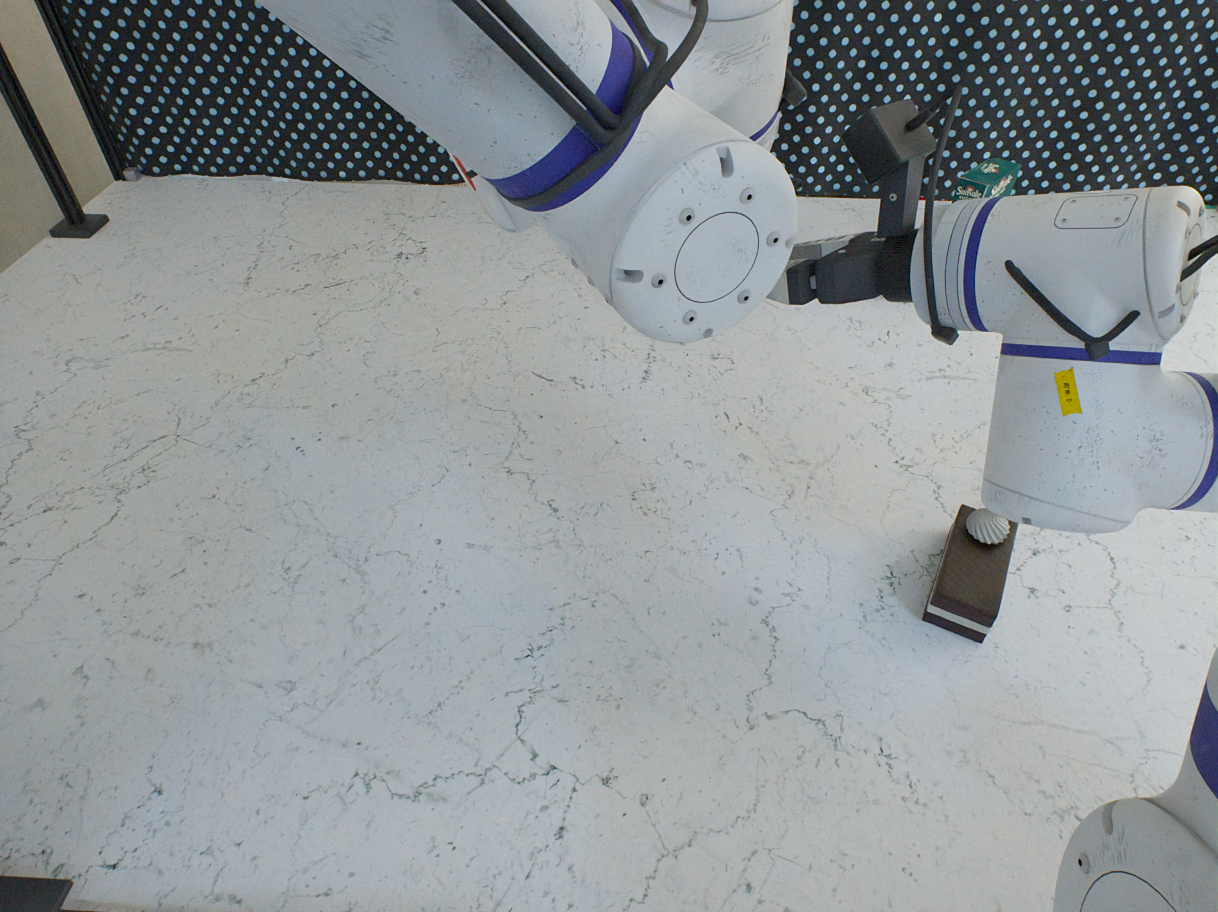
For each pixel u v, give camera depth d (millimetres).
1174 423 516
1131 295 494
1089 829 337
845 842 553
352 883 531
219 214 1251
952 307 582
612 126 310
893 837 556
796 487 812
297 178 1346
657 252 338
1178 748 607
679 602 704
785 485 814
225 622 684
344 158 1318
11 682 639
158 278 1105
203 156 1331
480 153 317
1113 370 510
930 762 597
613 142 313
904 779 587
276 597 704
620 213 333
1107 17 1125
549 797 575
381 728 613
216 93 1265
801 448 856
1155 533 770
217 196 1298
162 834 553
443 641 672
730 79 472
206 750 599
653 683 644
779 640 675
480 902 523
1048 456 531
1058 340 521
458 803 571
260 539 754
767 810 569
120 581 716
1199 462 517
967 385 941
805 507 791
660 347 993
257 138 1312
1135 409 517
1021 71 1175
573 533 763
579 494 802
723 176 331
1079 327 510
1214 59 1160
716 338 1009
